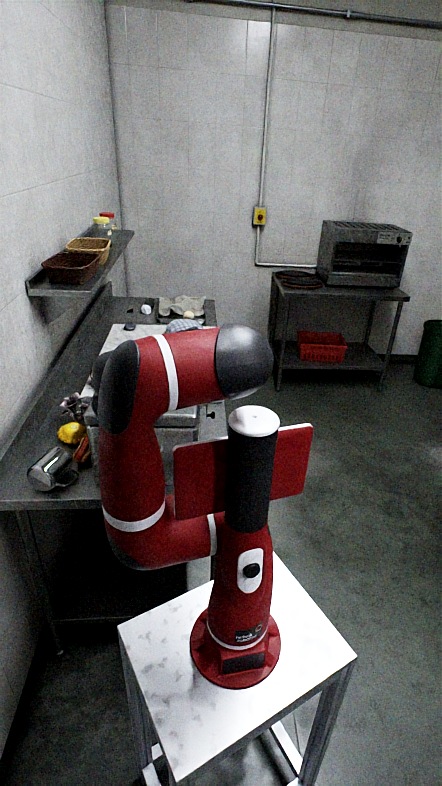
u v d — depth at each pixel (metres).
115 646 1.787
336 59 3.082
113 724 1.550
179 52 2.974
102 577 1.784
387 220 3.679
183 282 3.770
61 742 1.495
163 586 1.767
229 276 3.784
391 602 2.047
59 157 1.915
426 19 3.019
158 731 0.843
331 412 3.493
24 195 1.532
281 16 2.932
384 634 1.909
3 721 1.383
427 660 1.823
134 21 2.869
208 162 3.327
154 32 2.908
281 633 1.029
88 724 1.545
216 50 2.989
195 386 0.564
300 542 2.322
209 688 0.916
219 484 0.762
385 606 2.027
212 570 1.561
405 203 3.624
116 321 2.536
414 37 3.064
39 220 1.677
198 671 0.943
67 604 1.672
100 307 2.553
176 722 0.858
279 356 3.773
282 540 2.325
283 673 0.952
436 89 3.236
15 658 1.472
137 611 1.667
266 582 0.880
